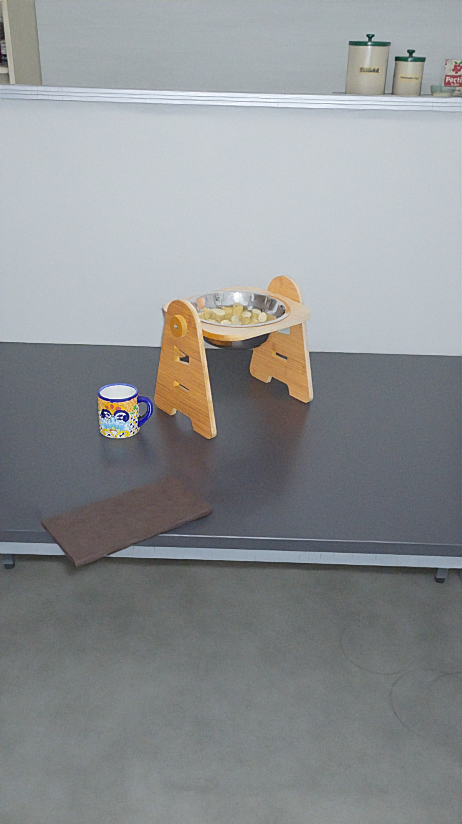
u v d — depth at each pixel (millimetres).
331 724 1961
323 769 1844
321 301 2081
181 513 1396
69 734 1915
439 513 1449
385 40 2447
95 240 2016
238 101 1825
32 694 2024
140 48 2472
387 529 1398
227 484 1520
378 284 2056
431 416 1808
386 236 1996
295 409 1823
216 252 2024
